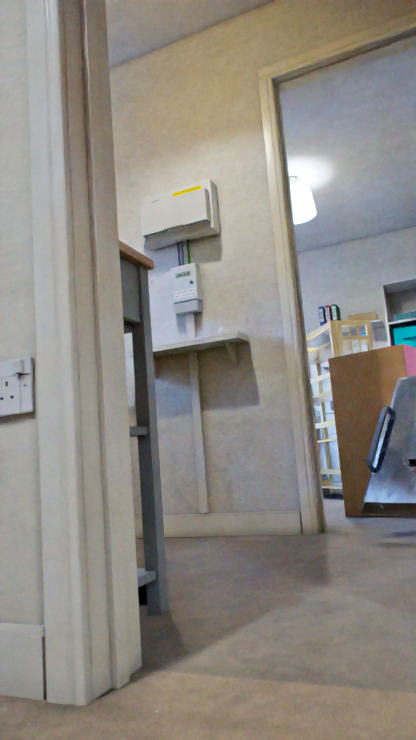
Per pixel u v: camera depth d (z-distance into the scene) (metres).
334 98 3.363
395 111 3.539
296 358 2.366
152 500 1.234
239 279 2.532
